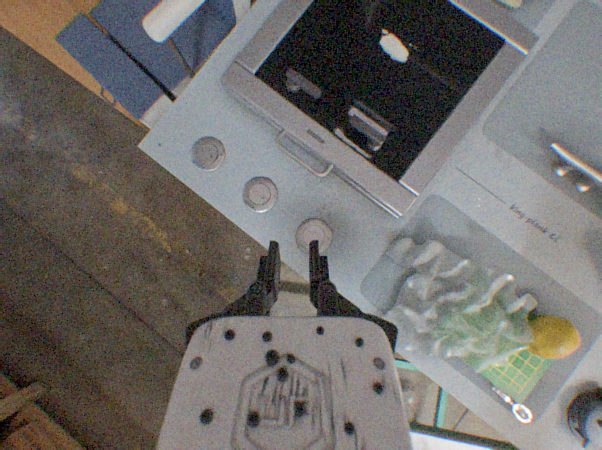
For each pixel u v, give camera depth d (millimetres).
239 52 577
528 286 528
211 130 567
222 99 571
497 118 551
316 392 97
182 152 566
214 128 567
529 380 514
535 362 516
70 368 1339
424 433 641
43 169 1410
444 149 504
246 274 1344
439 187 546
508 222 537
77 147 1412
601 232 531
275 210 552
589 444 481
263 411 91
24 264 1380
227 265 1350
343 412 91
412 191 504
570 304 523
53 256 1378
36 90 1439
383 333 118
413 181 502
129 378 1328
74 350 1345
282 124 517
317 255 172
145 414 1315
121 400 1322
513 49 513
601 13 559
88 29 711
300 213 551
